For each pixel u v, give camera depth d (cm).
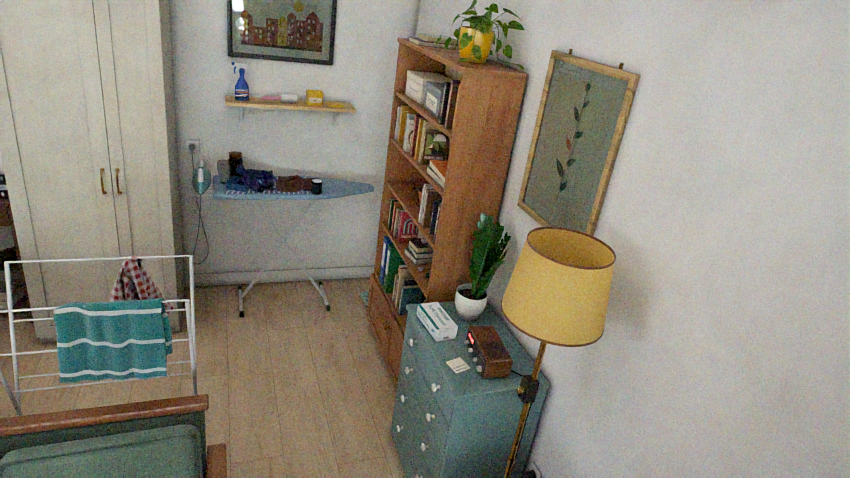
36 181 269.6
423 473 237.4
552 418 216.0
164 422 178.2
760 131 130.2
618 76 173.8
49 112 258.5
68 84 256.2
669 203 157.3
